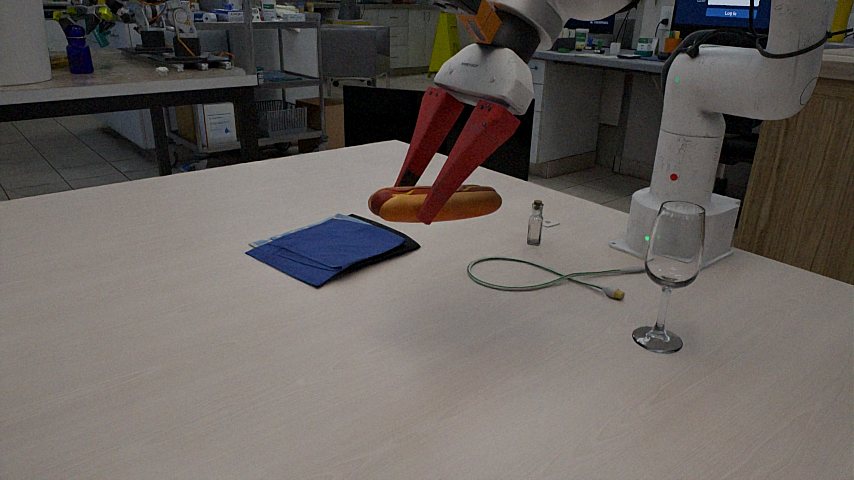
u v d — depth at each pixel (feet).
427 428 1.646
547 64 11.184
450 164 1.778
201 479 1.455
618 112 12.336
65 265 2.541
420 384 1.831
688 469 1.525
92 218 3.059
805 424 1.698
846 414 1.743
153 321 2.135
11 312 2.168
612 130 12.888
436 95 1.947
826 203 5.525
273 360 1.930
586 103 12.315
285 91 13.343
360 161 4.205
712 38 8.197
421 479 1.473
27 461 1.494
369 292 2.381
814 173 5.558
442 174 1.790
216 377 1.838
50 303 2.236
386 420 1.673
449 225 3.089
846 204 5.390
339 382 1.830
